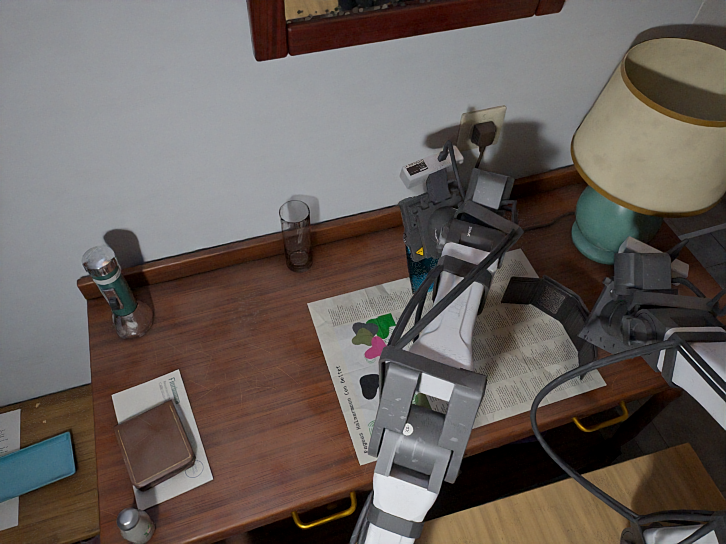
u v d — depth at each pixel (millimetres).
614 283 744
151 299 1005
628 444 1547
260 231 1047
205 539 788
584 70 994
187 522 789
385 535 574
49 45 678
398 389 542
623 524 824
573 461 1462
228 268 1050
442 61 881
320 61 812
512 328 989
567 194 1188
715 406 552
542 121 1061
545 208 1162
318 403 898
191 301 1005
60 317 1053
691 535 545
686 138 787
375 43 818
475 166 1062
